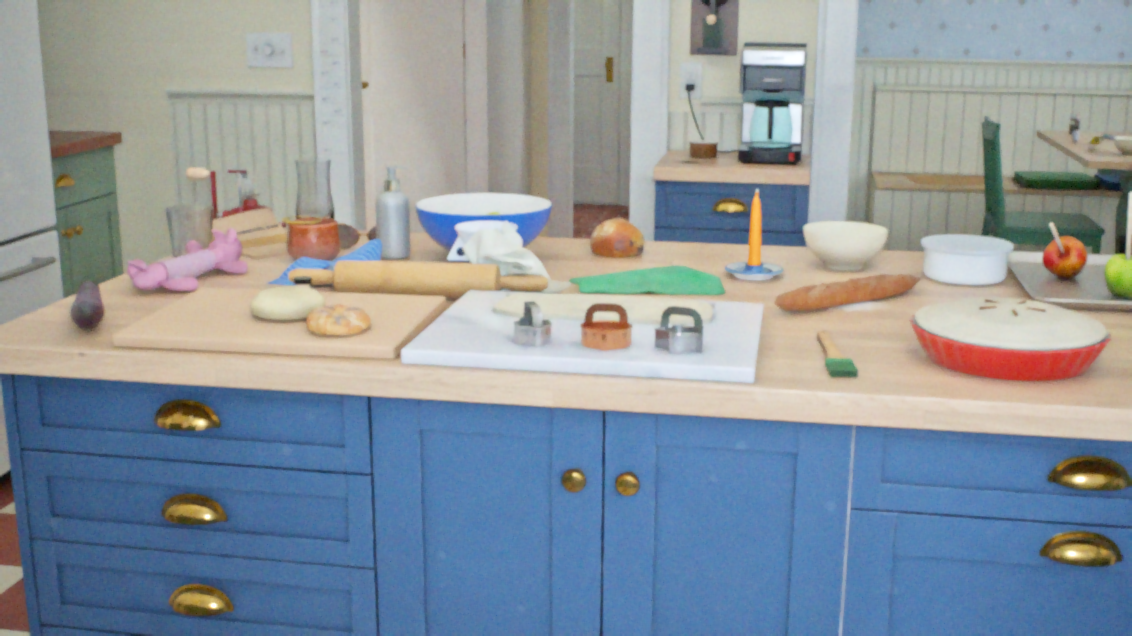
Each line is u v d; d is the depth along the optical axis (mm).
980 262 2152
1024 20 6659
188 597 1903
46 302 3800
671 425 1725
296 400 1822
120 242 4593
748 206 3776
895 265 2330
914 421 1573
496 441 1783
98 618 1964
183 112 4439
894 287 2073
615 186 8706
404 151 6357
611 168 8681
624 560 1785
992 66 6736
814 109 4047
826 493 1710
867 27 6805
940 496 1684
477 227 2193
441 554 1841
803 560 1739
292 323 1829
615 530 1776
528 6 7025
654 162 4182
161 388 1846
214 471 1864
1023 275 2246
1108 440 1627
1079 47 6644
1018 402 1549
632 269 2284
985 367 1635
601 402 1638
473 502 1812
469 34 6149
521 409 1757
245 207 2572
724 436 1715
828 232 2371
